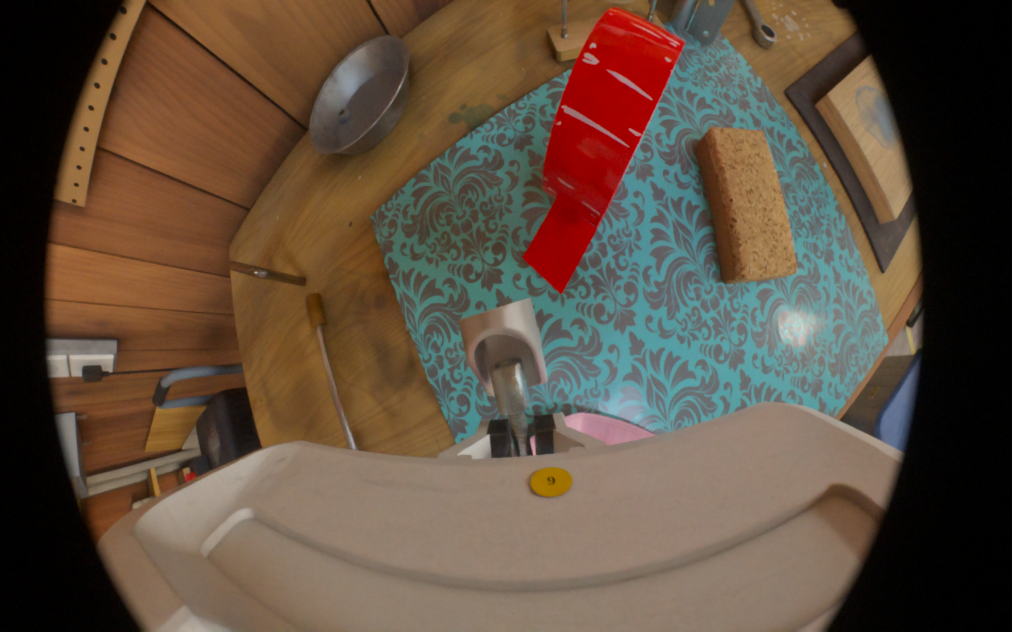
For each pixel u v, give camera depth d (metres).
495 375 0.101
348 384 0.232
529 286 0.193
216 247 0.318
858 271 0.106
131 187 0.151
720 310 0.152
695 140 0.164
